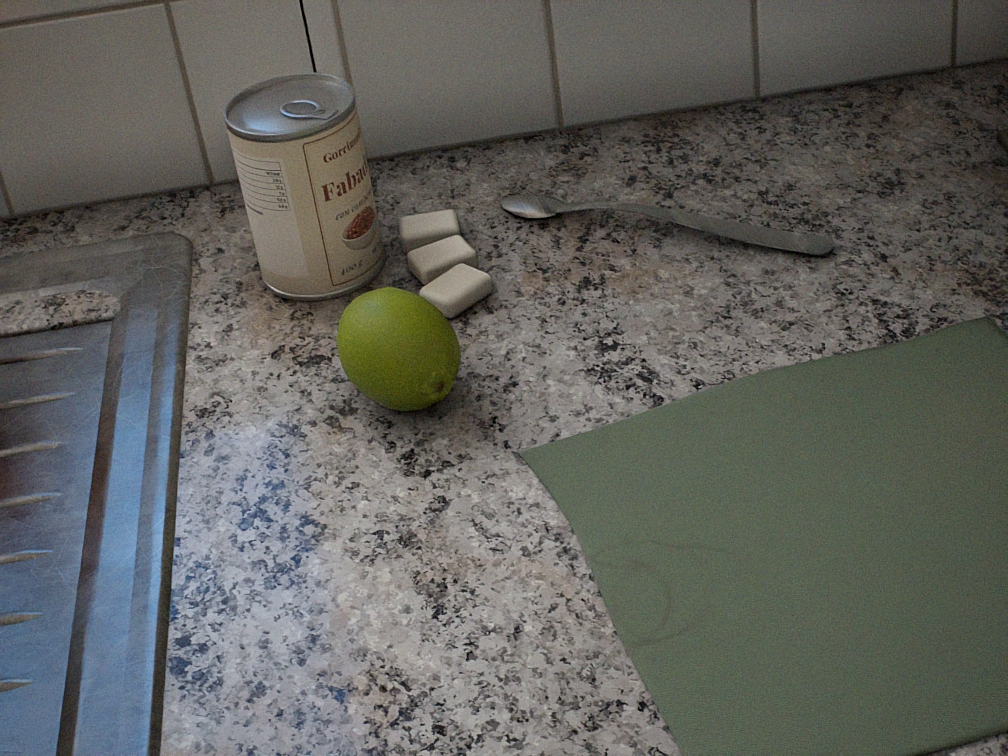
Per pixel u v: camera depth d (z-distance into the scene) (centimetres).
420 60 110.4
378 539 83.7
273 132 96.0
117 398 95.4
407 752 72.6
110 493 88.6
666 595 78.1
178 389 95.2
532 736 72.5
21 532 88.0
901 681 72.4
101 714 76.1
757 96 114.6
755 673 73.7
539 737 72.4
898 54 114.0
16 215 113.6
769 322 94.3
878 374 89.3
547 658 76.0
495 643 77.1
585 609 78.2
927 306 93.8
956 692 71.6
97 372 98.8
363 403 92.7
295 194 97.1
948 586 76.5
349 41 109.2
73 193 113.1
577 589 79.3
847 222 101.5
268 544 84.3
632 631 76.5
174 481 88.9
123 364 98.0
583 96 113.2
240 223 109.7
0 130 110.0
